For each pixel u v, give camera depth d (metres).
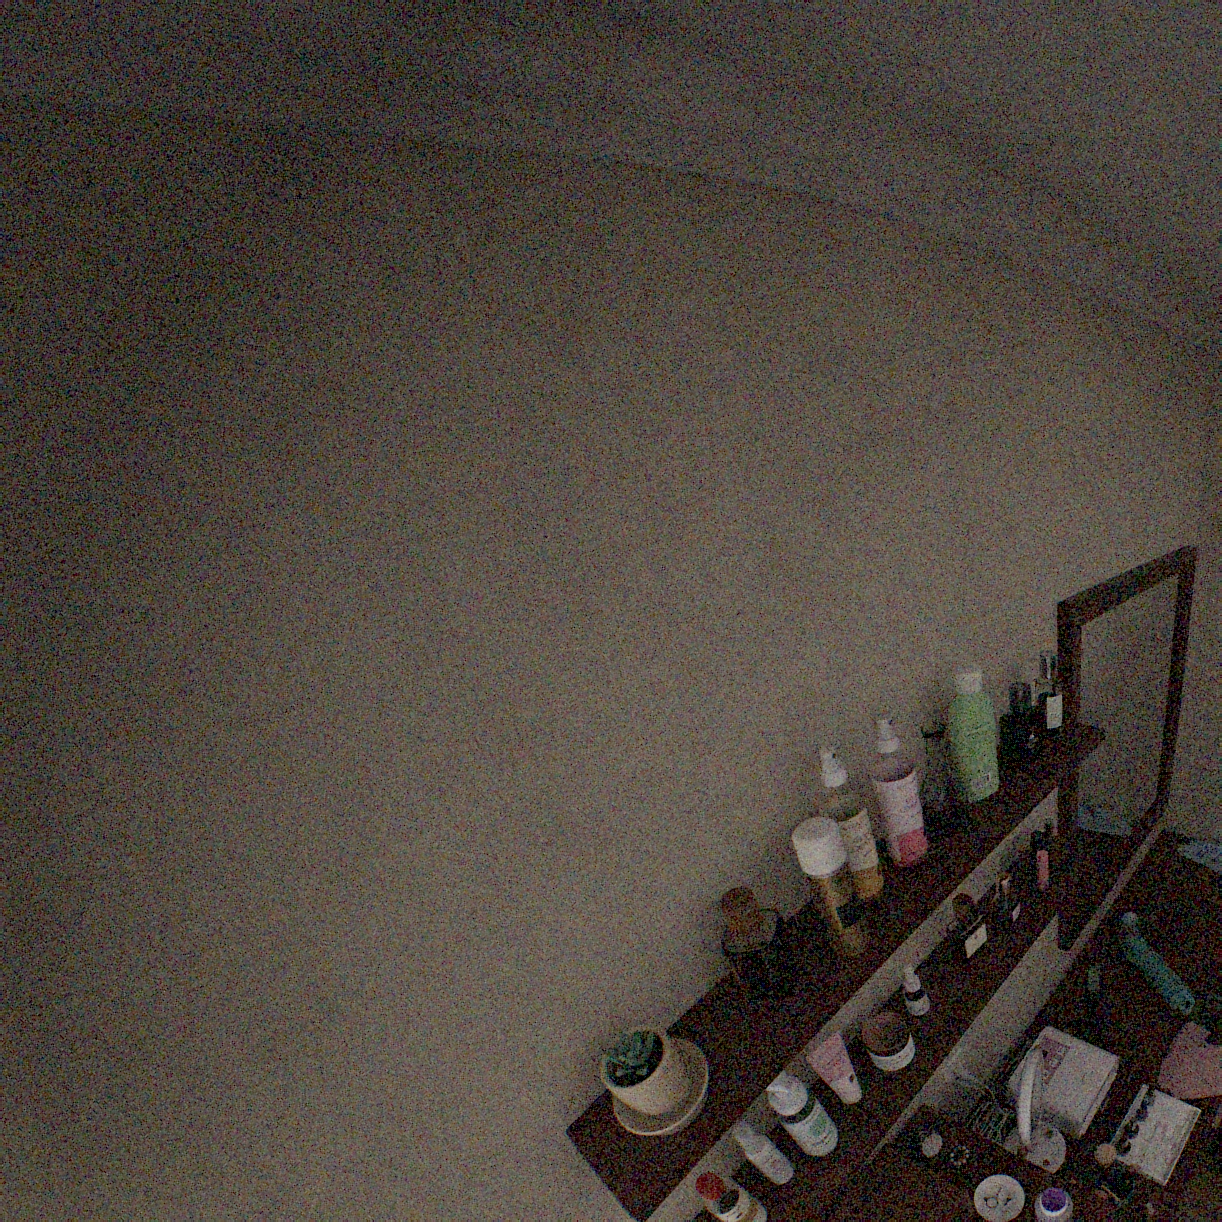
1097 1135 1.240
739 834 0.526
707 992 0.537
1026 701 0.800
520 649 0.288
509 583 0.265
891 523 0.561
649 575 0.357
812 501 0.463
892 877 0.673
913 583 0.627
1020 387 0.645
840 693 0.589
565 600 0.306
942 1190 0.804
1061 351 0.683
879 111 0.246
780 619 0.486
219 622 0.115
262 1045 0.165
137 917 0.100
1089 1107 1.203
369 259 0.103
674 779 0.441
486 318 0.171
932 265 0.436
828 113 0.228
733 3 0.113
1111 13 0.154
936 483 0.593
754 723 0.502
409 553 0.198
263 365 0.089
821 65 0.180
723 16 0.120
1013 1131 1.227
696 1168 0.567
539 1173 0.377
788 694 0.527
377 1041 0.240
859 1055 0.775
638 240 0.217
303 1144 0.186
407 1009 0.261
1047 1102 1.212
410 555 0.199
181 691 0.106
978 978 0.887
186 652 0.104
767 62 0.165
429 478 0.190
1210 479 1.372
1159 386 0.987
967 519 0.665
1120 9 0.150
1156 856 1.996
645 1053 0.391
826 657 0.554
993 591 0.770
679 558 0.374
